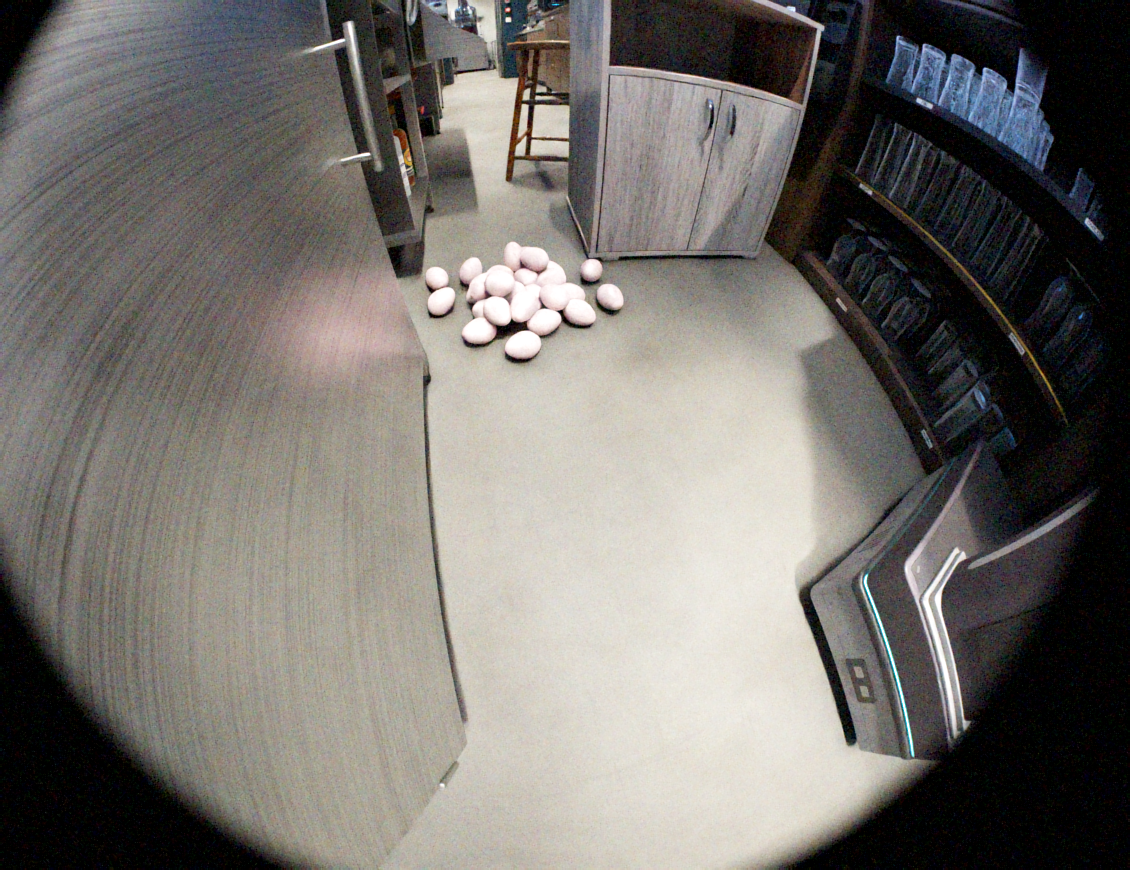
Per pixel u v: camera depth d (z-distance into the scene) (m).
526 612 0.408
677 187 0.806
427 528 0.396
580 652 0.362
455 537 0.491
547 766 0.230
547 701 0.309
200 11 0.064
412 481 0.391
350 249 0.319
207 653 0.051
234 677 0.055
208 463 0.097
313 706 0.083
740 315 0.815
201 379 0.104
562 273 0.837
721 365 0.707
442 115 2.667
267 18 0.124
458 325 0.817
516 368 0.724
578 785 0.201
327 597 0.146
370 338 0.350
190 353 0.099
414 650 0.223
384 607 0.209
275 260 0.178
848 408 0.595
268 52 0.139
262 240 0.163
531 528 0.501
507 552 0.475
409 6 0.614
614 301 0.792
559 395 0.675
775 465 0.535
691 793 0.159
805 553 0.410
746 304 0.844
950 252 0.379
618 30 0.768
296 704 0.075
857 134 0.614
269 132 0.162
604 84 0.609
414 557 0.316
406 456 0.393
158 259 0.081
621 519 0.504
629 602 0.410
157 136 0.069
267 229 0.169
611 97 0.632
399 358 0.455
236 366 0.131
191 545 0.072
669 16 0.718
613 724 0.275
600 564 0.455
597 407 0.653
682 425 0.615
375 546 0.237
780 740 0.187
